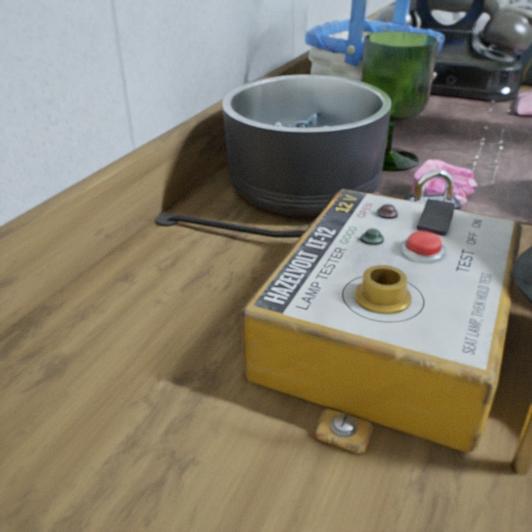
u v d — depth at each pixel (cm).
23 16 40.6
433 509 29.6
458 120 80.5
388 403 32.6
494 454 32.5
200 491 30.5
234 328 42.1
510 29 82.4
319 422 33.8
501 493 30.3
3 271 40.2
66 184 48.3
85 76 47.5
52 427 34.2
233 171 56.4
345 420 33.1
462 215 43.8
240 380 37.5
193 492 30.5
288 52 85.0
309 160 50.5
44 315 43.4
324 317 33.2
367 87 58.7
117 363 38.9
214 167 65.4
